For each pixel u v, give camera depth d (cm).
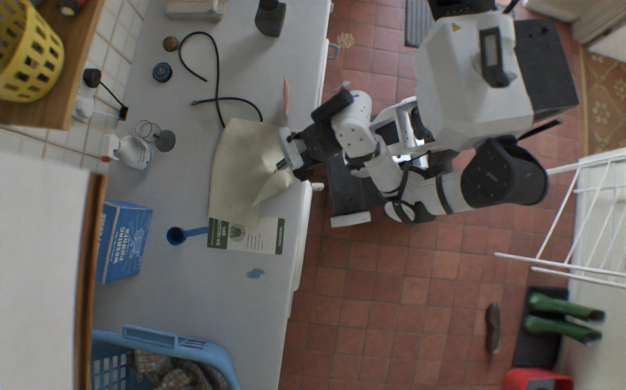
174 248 96.3
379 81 193.9
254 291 95.3
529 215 187.7
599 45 186.5
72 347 40.7
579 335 149.6
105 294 95.1
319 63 100.7
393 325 182.8
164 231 96.7
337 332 182.8
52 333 36.4
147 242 96.4
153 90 100.2
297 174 84.4
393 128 115.0
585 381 150.0
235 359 93.7
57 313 37.5
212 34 101.6
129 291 95.2
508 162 58.5
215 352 83.1
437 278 185.1
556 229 186.9
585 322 163.1
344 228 187.3
